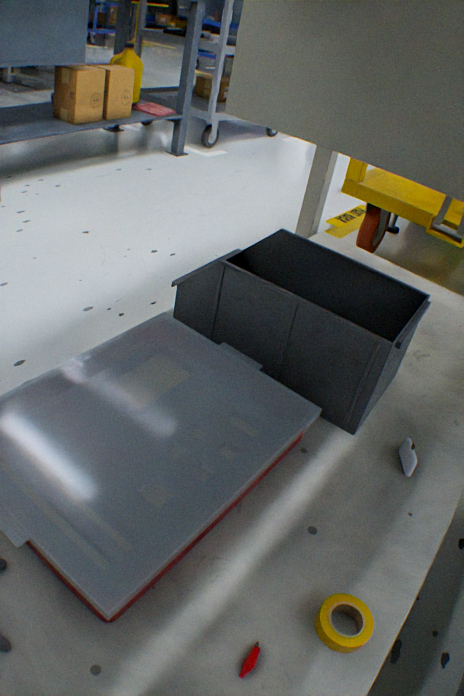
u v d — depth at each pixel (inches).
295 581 22.92
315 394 31.99
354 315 37.45
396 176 70.87
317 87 32.19
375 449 30.94
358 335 28.57
